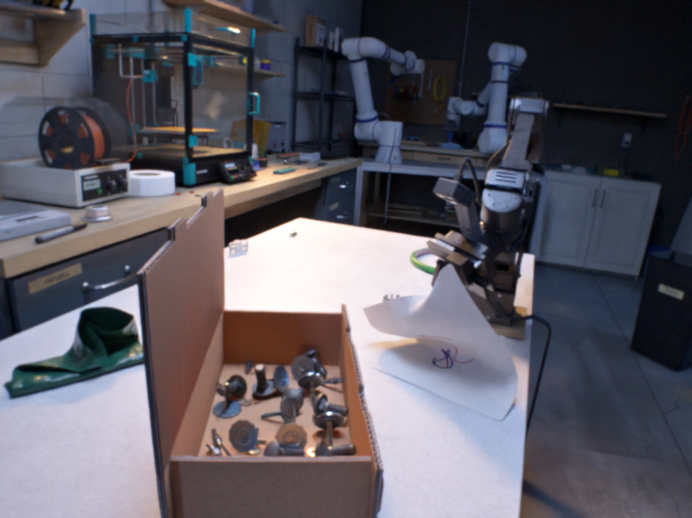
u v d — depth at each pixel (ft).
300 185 6.981
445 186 2.214
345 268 4.000
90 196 3.877
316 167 7.345
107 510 1.478
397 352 2.654
